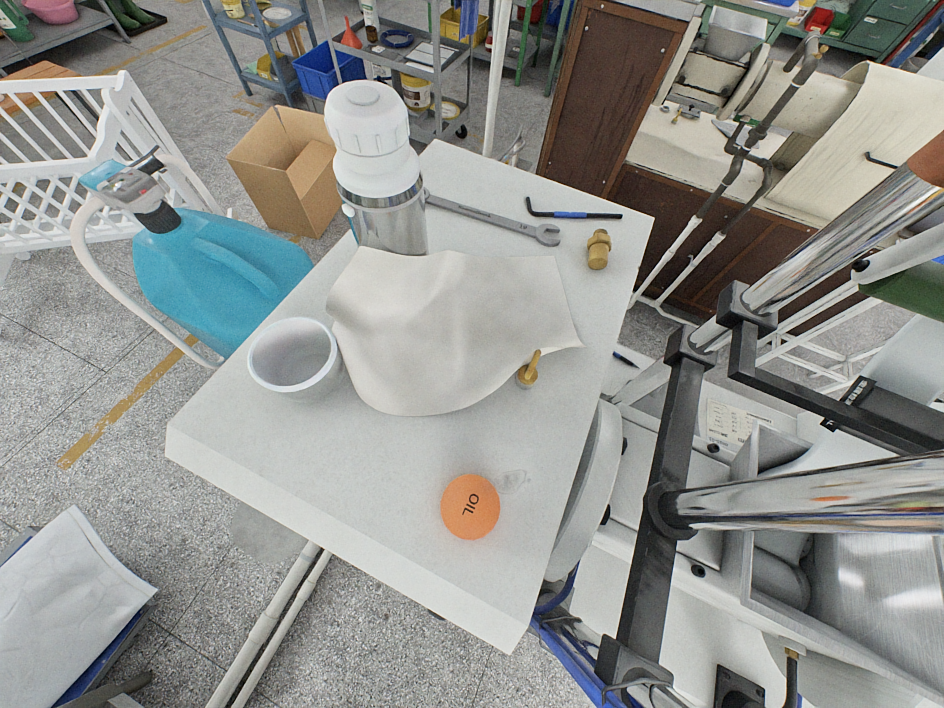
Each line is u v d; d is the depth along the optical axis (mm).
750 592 345
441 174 523
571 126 1264
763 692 527
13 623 913
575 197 521
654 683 256
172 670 1072
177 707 1035
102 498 1274
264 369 322
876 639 345
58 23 2474
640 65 1043
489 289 426
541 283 436
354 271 324
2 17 2227
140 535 1229
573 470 332
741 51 1059
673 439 388
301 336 347
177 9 3069
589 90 1150
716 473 436
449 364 370
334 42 1924
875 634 347
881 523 168
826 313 1471
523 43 2618
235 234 1107
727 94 1145
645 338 1784
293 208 1759
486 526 287
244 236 1120
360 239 307
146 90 2472
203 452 321
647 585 320
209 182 2084
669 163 1332
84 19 2542
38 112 2272
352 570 1226
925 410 308
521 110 2709
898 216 240
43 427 1373
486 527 287
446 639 1156
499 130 2560
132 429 1394
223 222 1128
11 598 941
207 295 1035
